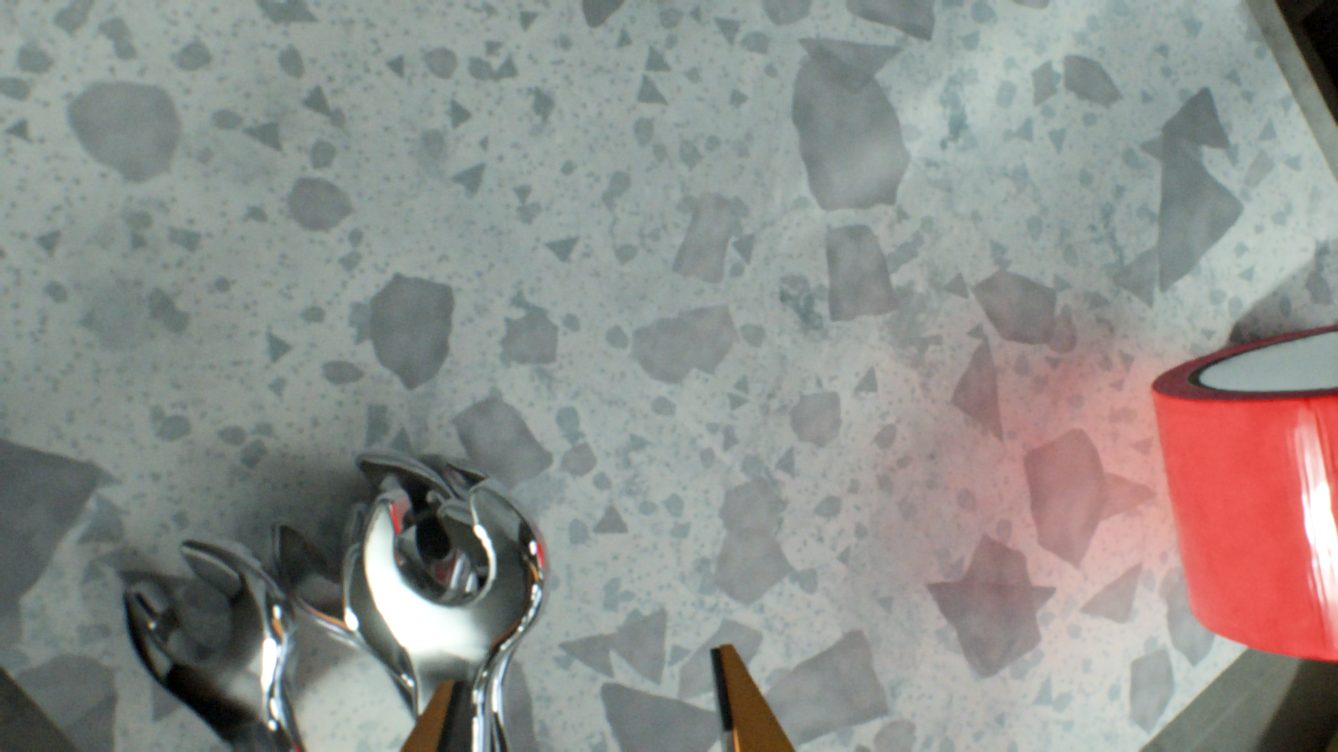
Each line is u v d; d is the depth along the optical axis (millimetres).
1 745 257
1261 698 381
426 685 248
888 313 326
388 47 277
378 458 261
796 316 316
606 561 300
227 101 266
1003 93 336
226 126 266
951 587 336
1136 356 356
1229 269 367
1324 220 380
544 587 239
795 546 319
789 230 315
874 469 326
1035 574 346
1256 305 371
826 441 321
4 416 253
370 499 280
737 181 309
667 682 307
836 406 321
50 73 253
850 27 319
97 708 261
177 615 266
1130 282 354
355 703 280
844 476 323
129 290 260
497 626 241
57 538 257
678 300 304
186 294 264
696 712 310
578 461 297
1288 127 373
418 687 249
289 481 273
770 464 315
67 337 256
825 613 322
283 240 271
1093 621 354
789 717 320
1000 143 336
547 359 293
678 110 303
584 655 299
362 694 281
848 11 318
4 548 253
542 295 292
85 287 257
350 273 276
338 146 274
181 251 263
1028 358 342
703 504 309
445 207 283
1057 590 349
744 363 312
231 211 267
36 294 254
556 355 294
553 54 291
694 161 305
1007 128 337
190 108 263
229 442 268
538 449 293
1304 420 274
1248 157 368
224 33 265
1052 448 346
